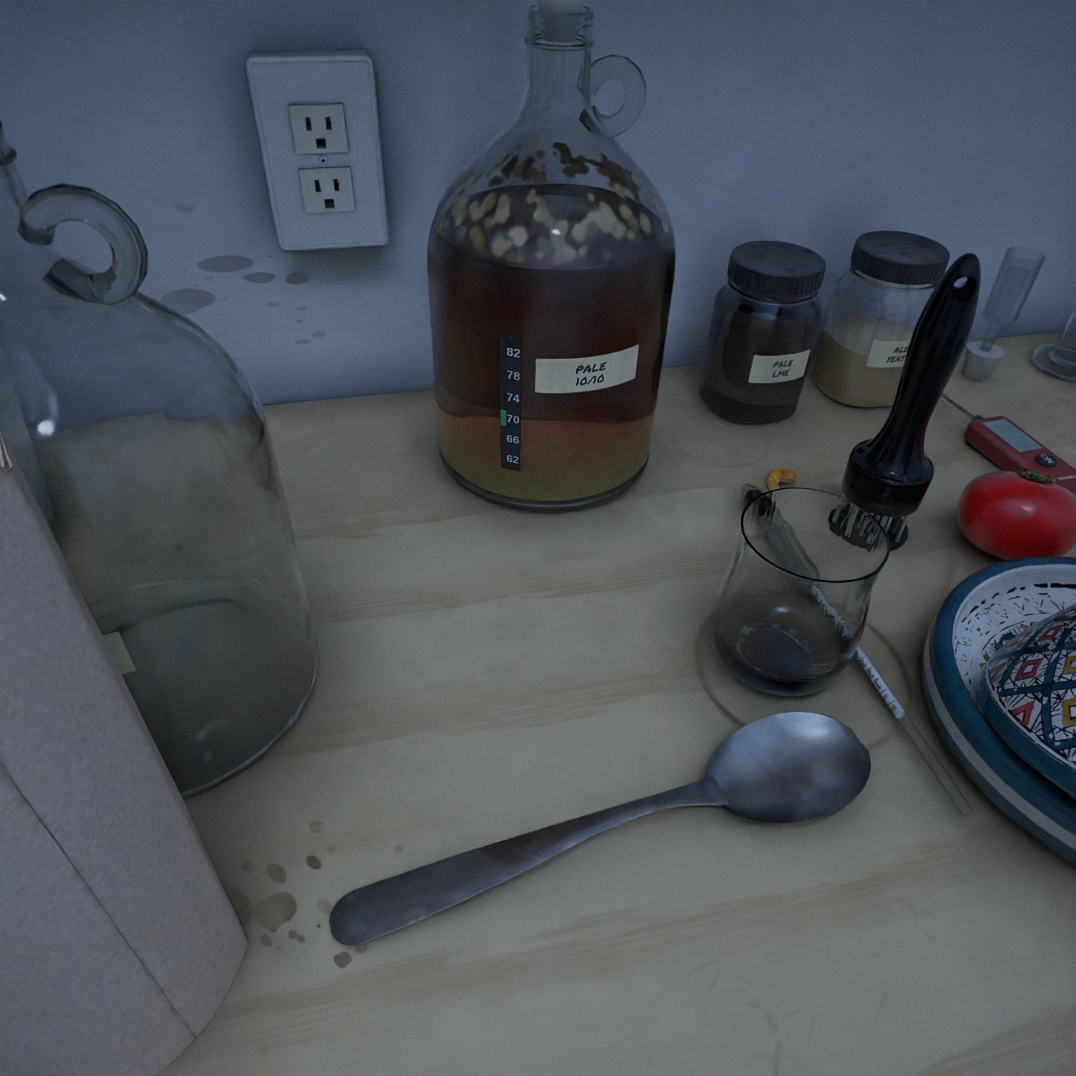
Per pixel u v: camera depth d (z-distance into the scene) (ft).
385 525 1.886
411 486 1.999
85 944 0.841
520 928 1.205
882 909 1.241
